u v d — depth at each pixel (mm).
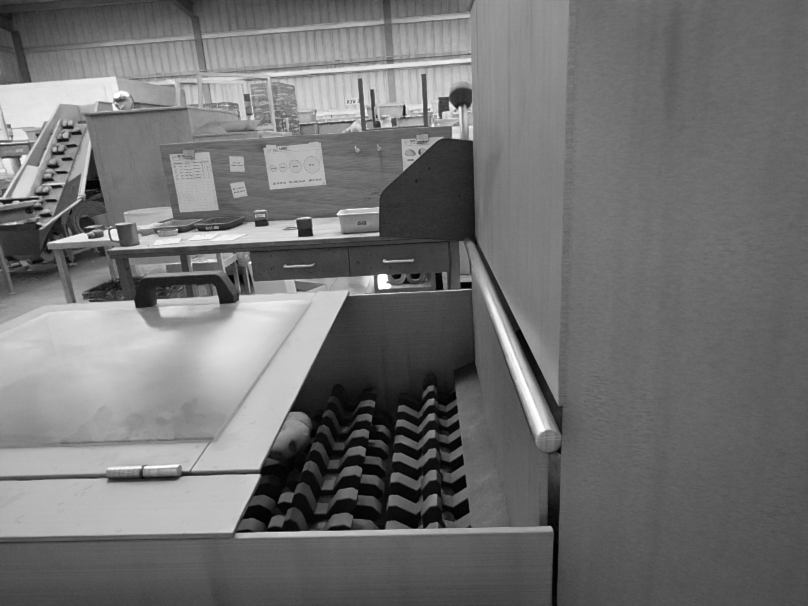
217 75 6343
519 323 380
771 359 223
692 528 259
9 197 6361
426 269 2205
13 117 12992
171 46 15840
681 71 207
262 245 2182
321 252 2202
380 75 15830
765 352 223
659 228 226
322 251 2201
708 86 205
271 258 2219
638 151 221
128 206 4995
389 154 2662
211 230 2572
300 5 15361
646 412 252
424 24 15394
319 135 2649
